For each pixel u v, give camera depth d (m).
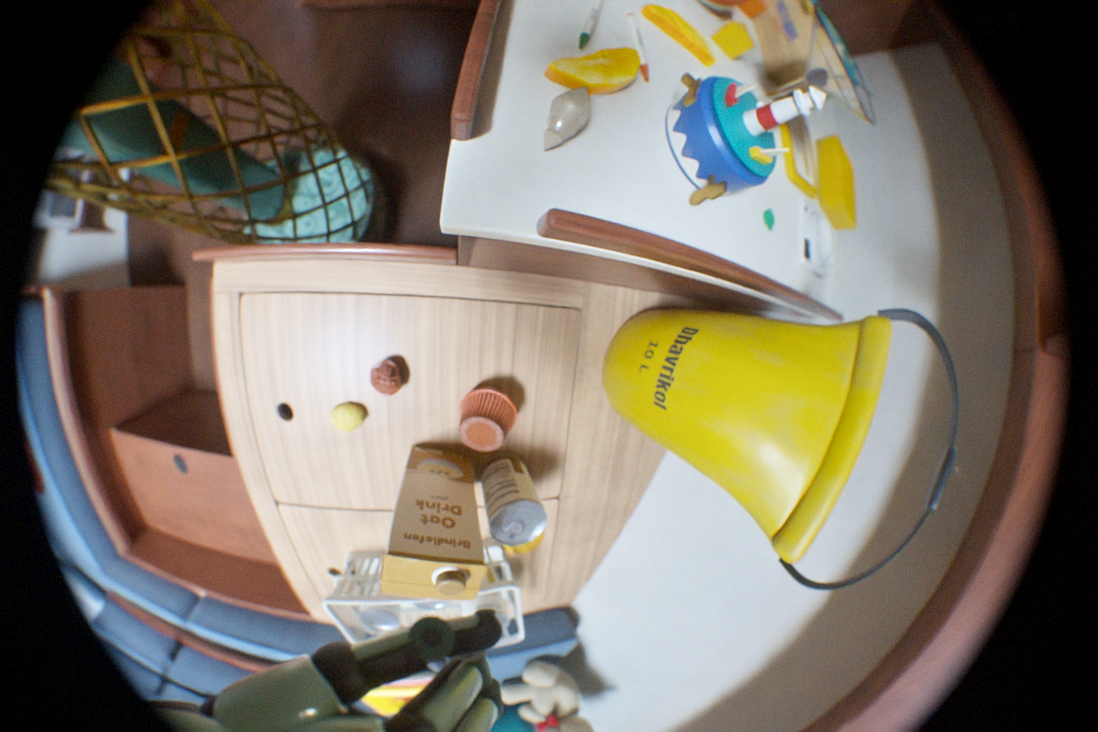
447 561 0.188
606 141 0.174
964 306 0.130
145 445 0.244
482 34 0.109
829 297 0.341
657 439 0.318
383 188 0.639
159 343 0.392
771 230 0.253
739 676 0.229
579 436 0.430
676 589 0.401
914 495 0.159
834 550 0.232
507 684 0.376
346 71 0.548
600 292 0.393
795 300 0.249
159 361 0.393
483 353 0.356
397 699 0.275
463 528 0.233
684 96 0.160
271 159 0.421
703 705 0.233
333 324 0.288
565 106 0.139
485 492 0.332
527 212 0.168
